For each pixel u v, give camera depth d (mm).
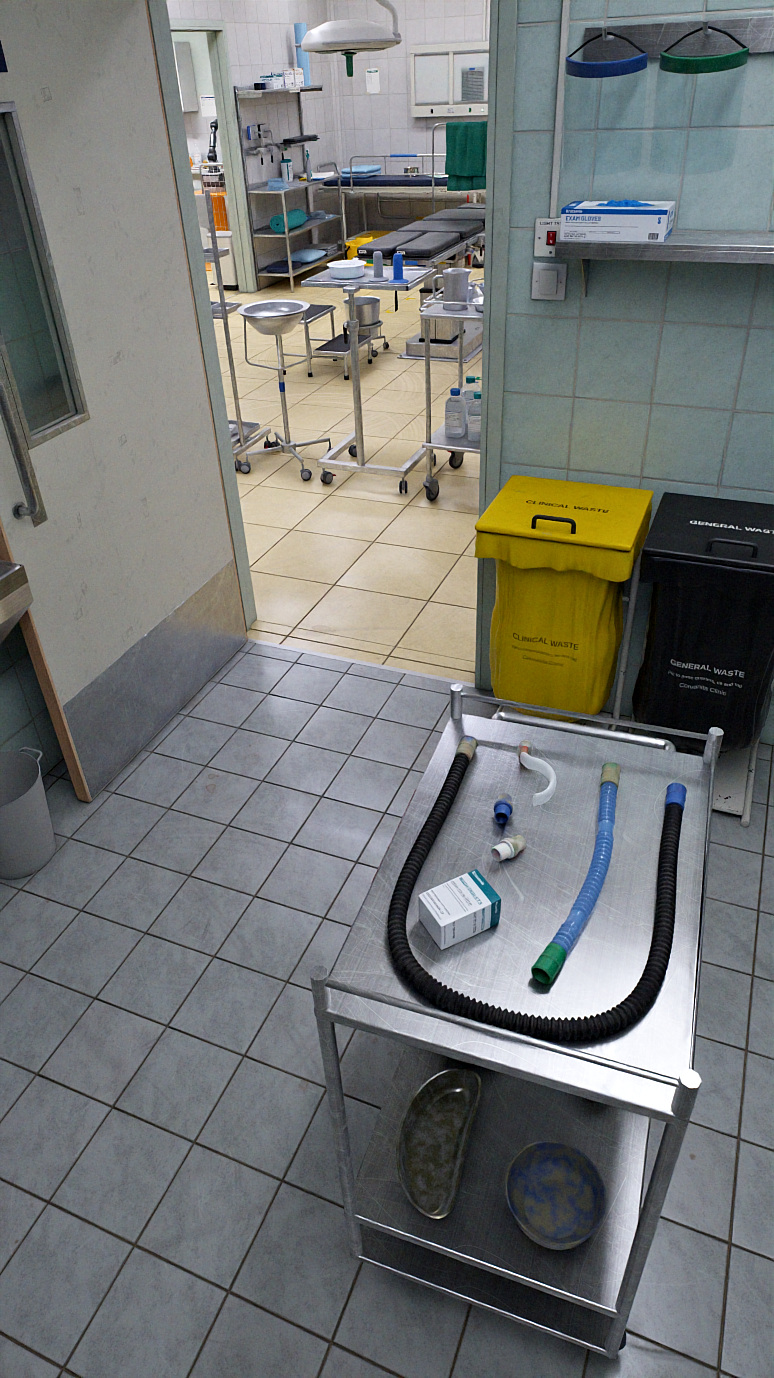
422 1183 1402
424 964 1104
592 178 2048
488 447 2504
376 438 5046
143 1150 1764
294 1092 1850
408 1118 1459
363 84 9006
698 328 2135
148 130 2289
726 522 2171
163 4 2324
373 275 4102
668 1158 981
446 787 1339
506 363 2363
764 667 2183
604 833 1275
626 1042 1005
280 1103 1831
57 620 2326
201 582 2935
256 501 4385
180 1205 1675
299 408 5548
